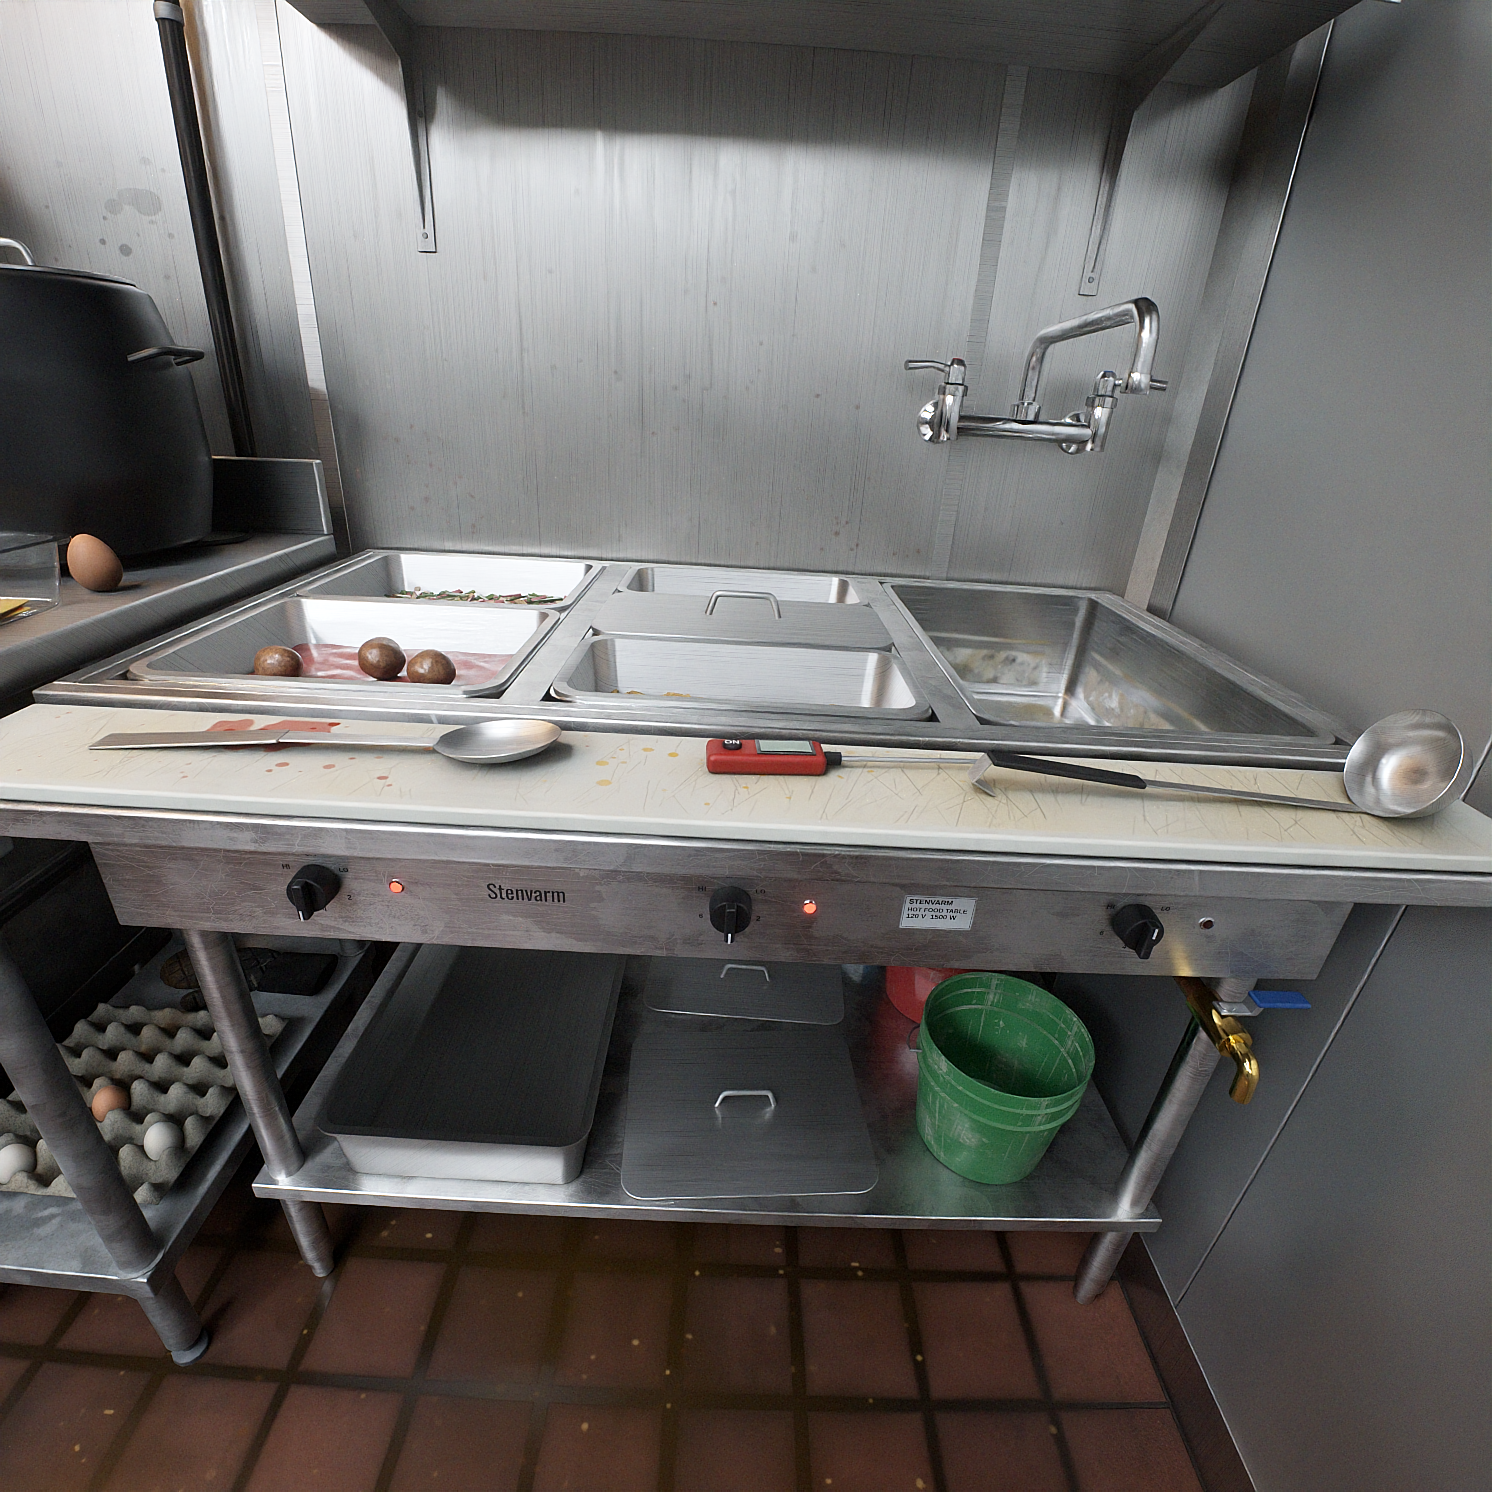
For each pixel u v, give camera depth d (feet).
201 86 2.862
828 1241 3.527
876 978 4.148
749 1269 3.389
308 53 2.823
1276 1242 2.488
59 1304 3.017
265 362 3.316
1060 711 3.619
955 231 3.100
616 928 2.195
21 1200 2.782
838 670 2.528
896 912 2.168
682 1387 2.946
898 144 2.967
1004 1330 3.200
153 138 2.936
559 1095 3.331
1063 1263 3.477
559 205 3.062
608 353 3.310
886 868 1.550
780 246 3.128
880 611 3.071
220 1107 3.133
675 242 3.122
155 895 2.152
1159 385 3.098
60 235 3.081
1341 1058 2.283
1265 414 2.778
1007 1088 3.473
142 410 2.485
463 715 1.899
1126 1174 2.946
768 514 3.617
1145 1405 2.950
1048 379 3.349
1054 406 3.399
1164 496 3.454
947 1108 2.966
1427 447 2.081
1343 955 2.305
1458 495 1.980
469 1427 2.774
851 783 1.712
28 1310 2.983
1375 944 2.188
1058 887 1.571
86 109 2.885
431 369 3.335
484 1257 3.361
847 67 2.855
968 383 3.353
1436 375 2.053
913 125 2.938
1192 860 1.564
